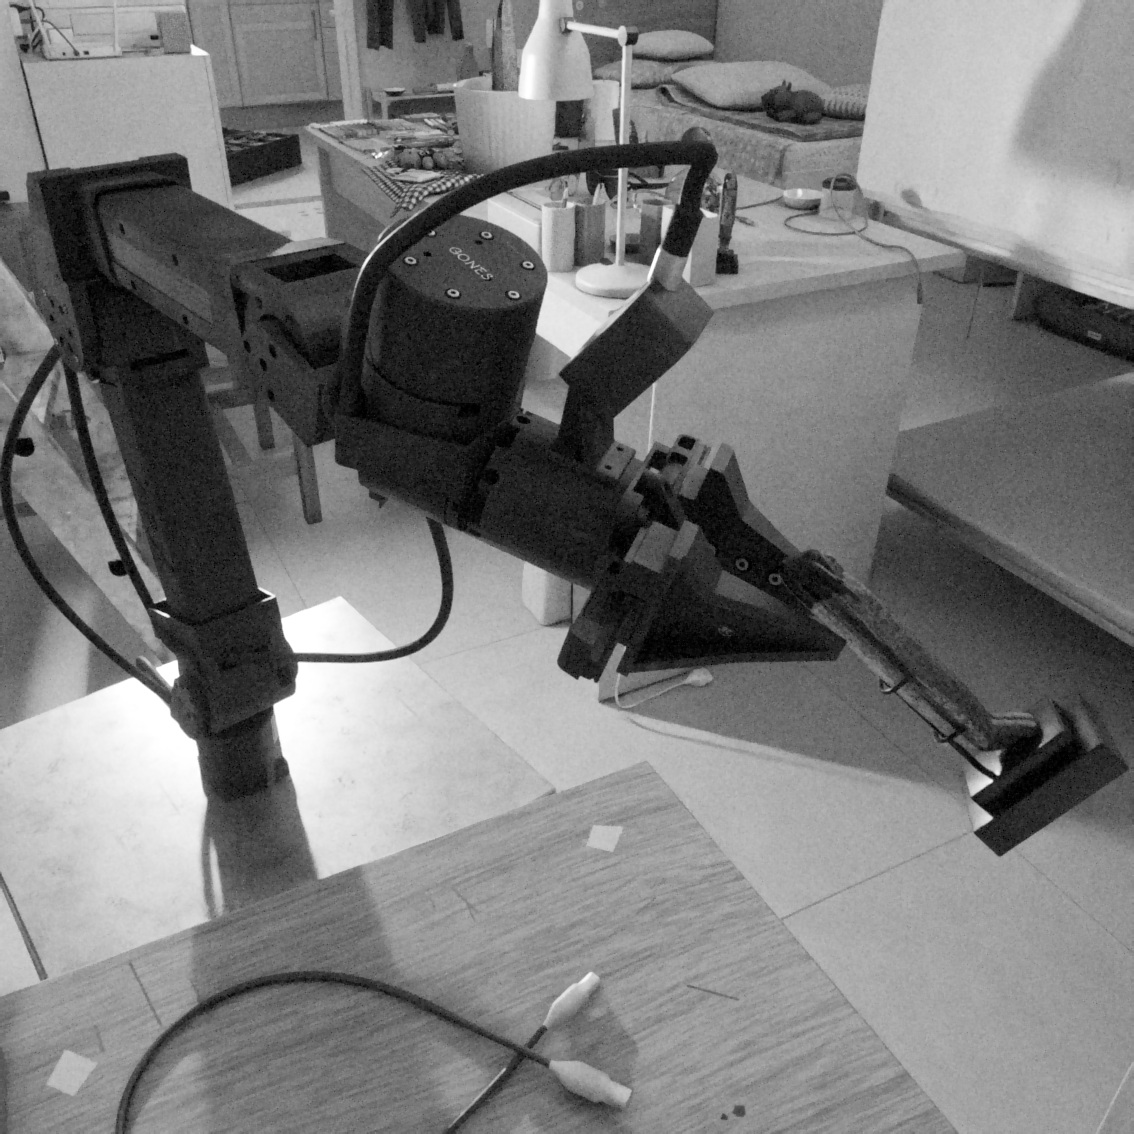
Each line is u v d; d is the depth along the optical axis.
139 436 0.642
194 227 0.511
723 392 1.676
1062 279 1.707
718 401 1.680
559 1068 0.510
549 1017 0.535
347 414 0.391
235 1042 0.532
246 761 0.779
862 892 1.542
